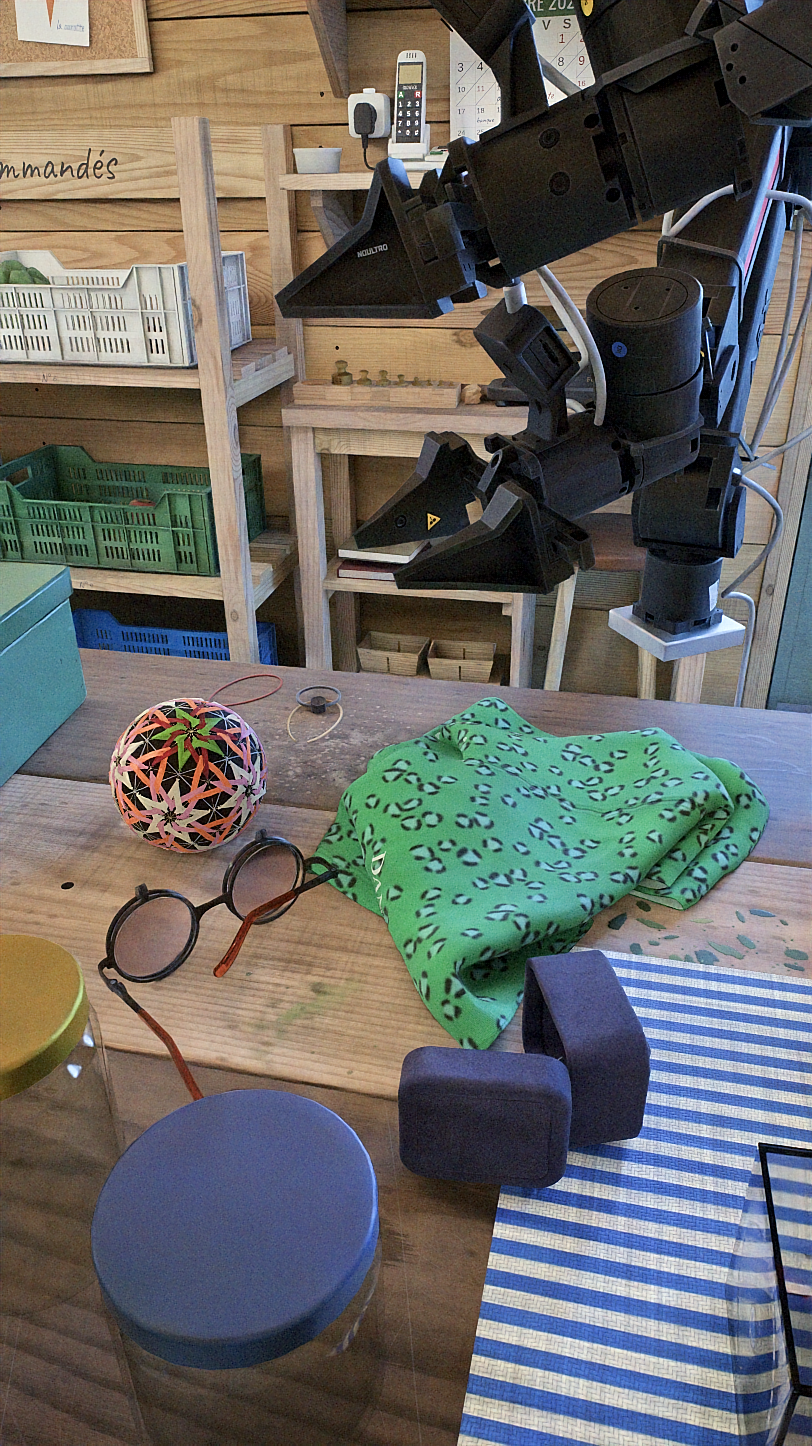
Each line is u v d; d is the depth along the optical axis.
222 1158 0.313
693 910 0.546
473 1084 0.371
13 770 0.666
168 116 1.950
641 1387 0.332
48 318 1.802
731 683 2.251
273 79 1.879
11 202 2.097
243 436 2.228
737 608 2.164
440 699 0.765
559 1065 0.380
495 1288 0.362
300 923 0.541
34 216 2.100
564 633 1.990
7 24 1.918
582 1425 0.322
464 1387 0.335
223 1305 0.272
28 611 0.670
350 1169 0.308
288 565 2.165
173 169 1.969
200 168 1.566
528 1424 0.323
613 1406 0.327
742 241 0.643
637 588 2.193
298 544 2.014
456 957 0.464
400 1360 0.343
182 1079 0.450
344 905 0.554
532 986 0.441
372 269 0.435
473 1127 0.382
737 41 0.363
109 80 1.943
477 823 0.556
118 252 2.097
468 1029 0.453
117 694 0.779
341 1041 0.468
